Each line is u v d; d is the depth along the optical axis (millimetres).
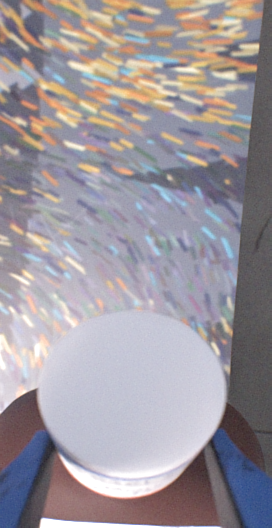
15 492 122
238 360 1550
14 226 635
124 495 168
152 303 641
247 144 614
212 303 639
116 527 211
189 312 641
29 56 610
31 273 641
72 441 125
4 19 606
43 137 620
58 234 634
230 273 633
